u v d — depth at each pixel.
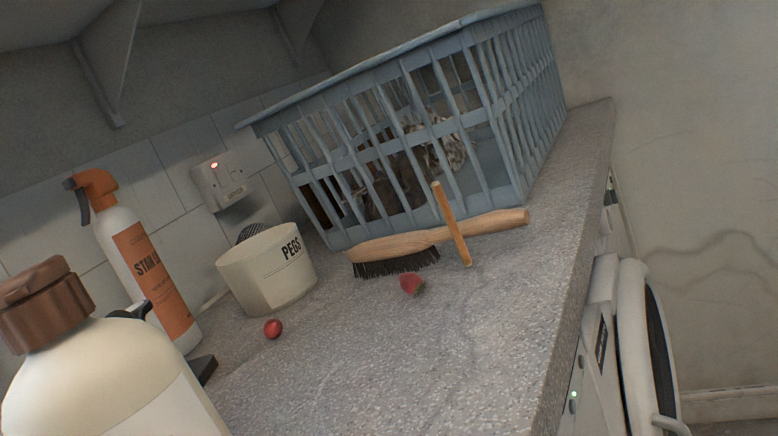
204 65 0.966
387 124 1.091
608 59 1.041
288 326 0.620
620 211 1.143
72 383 0.154
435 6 1.143
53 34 0.680
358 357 0.476
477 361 0.392
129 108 0.809
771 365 1.153
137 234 0.649
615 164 1.126
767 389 1.174
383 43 1.231
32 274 0.157
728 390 1.224
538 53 0.918
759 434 1.174
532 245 0.545
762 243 1.055
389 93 1.280
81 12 0.655
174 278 0.809
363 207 0.932
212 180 0.872
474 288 0.510
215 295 0.869
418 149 0.901
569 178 0.693
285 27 1.171
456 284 0.536
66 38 0.721
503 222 0.538
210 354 0.594
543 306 0.424
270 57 1.135
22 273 0.157
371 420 0.376
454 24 0.569
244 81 1.051
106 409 0.158
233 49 1.041
